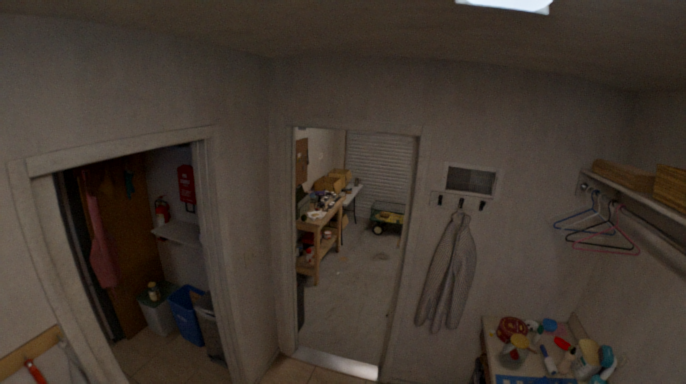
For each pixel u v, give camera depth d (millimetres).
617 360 879
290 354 2280
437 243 1620
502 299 1569
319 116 1650
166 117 1002
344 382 2039
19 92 464
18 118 475
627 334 874
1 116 429
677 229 709
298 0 660
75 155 651
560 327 1412
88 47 632
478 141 1405
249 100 1530
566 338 1313
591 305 1250
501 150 1375
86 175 1727
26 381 455
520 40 778
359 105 1561
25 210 511
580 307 1361
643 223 726
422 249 1659
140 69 840
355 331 2640
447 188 1657
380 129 1547
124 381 871
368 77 1503
